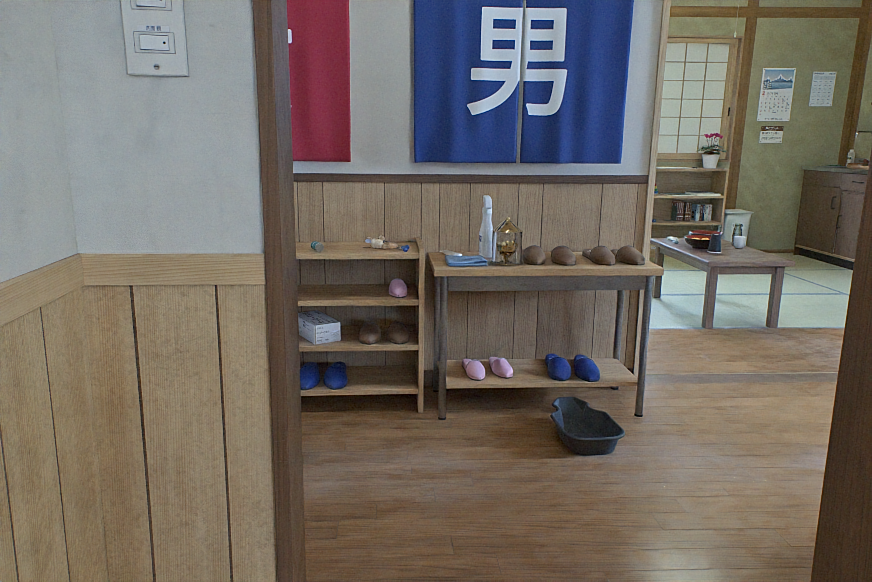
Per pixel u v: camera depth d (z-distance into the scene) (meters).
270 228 0.884
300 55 2.680
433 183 2.883
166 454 0.953
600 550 1.878
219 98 0.857
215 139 0.867
